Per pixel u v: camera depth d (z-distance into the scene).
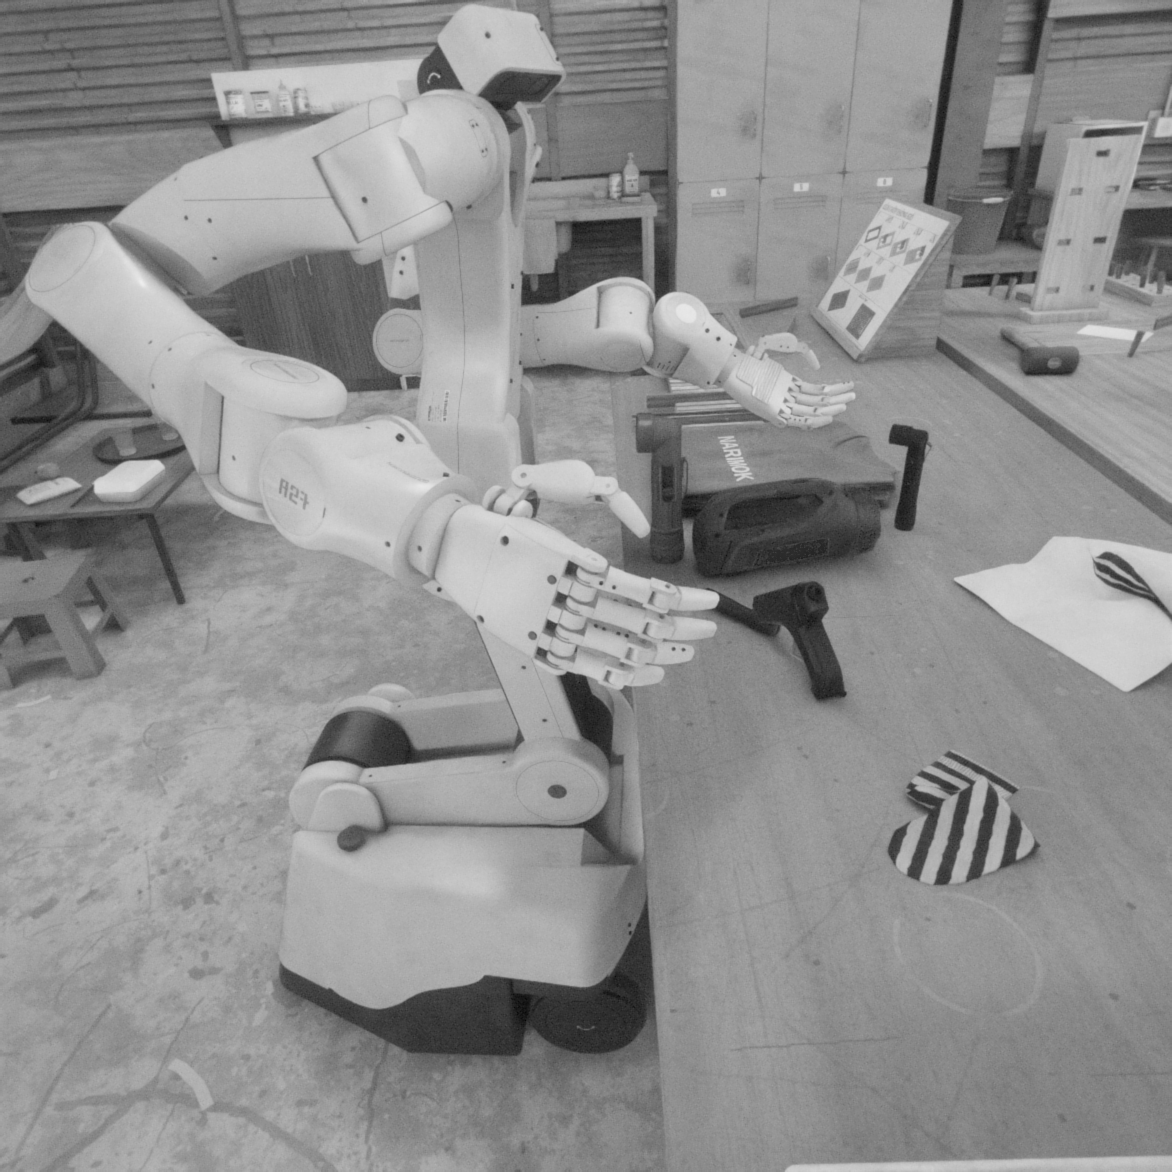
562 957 1.155
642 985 1.426
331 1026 1.396
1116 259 4.401
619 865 1.190
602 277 4.650
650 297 1.071
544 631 0.486
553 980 1.181
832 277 4.126
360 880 1.208
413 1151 1.223
